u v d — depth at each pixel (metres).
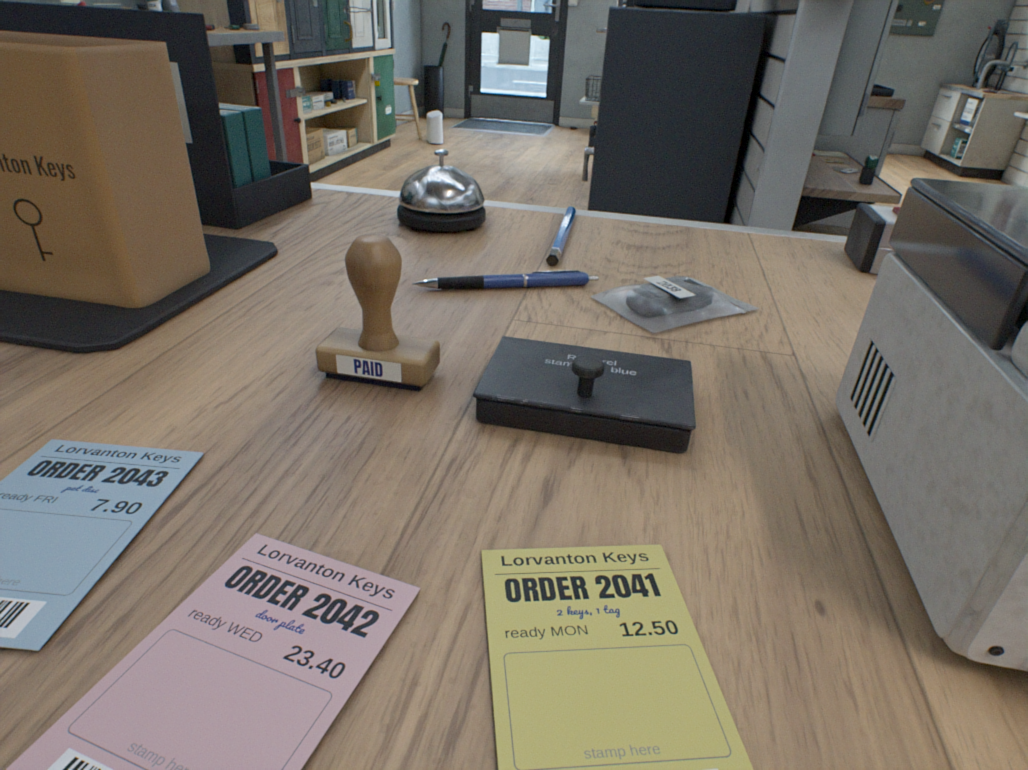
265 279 0.480
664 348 0.412
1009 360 0.209
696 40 1.783
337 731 0.186
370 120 4.753
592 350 0.364
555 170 4.796
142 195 0.402
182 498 0.268
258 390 0.344
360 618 0.217
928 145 5.891
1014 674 0.214
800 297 0.501
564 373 0.339
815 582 0.245
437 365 0.363
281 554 0.241
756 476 0.300
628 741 0.185
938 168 5.632
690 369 0.350
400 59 6.075
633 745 0.184
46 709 0.187
